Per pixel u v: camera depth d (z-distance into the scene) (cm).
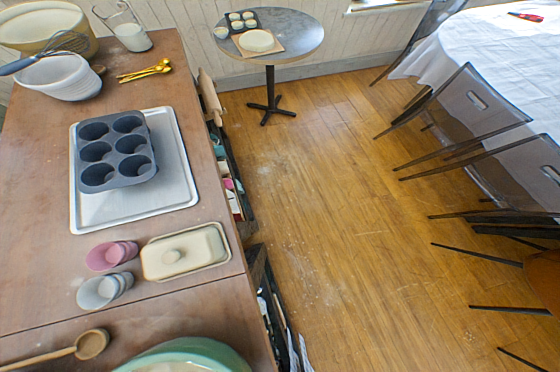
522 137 83.2
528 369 103.1
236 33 98.4
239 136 163.2
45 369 33.9
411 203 140.1
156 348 27.2
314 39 96.8
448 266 123.3
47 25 62.9
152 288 39.0
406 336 108.6
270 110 168.6
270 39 91.0
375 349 106.1
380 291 117.4
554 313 78.3
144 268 34.7
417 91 185.6
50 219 44.6
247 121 169.7
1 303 37.9
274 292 108.1
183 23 118.7
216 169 50.1
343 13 135.0
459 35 104.8
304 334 108.7
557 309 76.6
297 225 133.3
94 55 64.2
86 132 50.0
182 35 126.4
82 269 40.4
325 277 120.4
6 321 36.7
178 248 36.0
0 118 112.2
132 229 43.8
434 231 132.1
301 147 159.1
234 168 140.3
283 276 120.5
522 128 82.3
